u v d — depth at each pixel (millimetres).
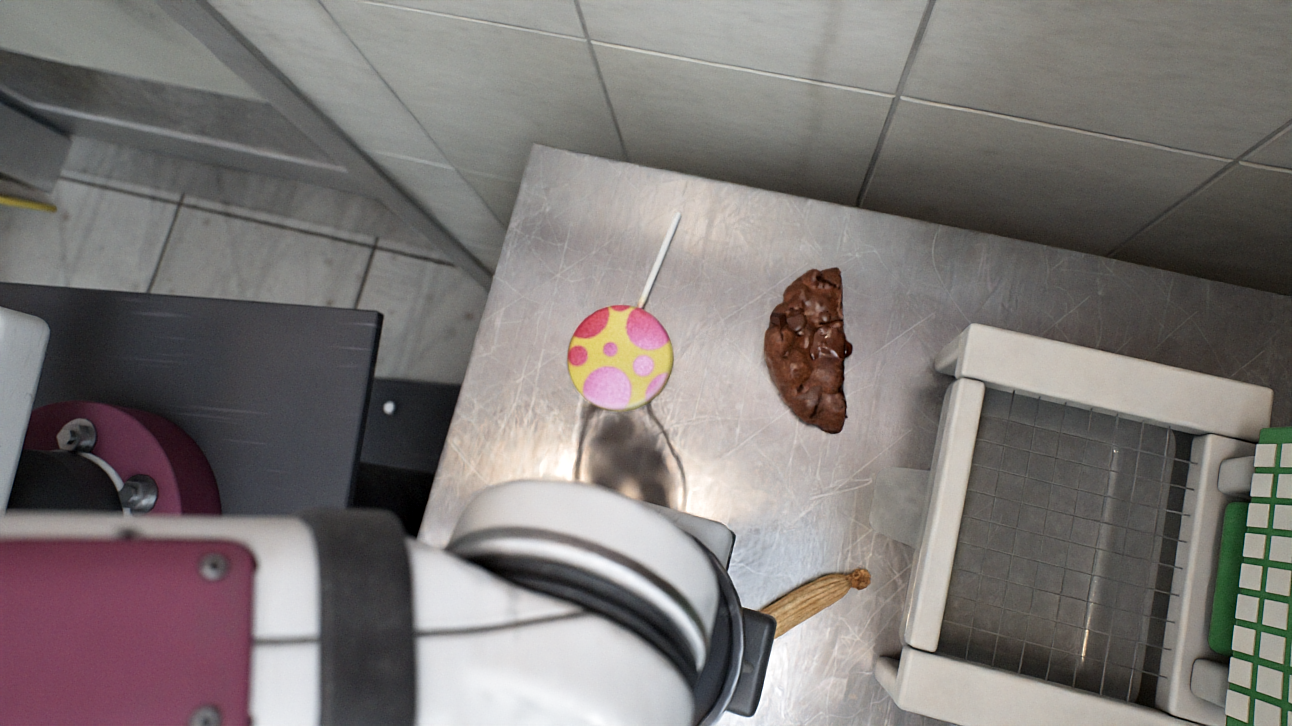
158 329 605
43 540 118
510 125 718
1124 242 641
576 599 155
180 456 553
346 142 851
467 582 150
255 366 592
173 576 124
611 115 650
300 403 583
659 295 559
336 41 641
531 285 570
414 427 1425
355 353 586
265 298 1512
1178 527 470
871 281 547
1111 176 545
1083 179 559
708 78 554
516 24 548
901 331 539
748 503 527
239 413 586
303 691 127
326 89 742
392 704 132
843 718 498
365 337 588
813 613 499
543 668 144
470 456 551
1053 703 409
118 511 523
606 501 168
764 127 602
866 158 609
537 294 568
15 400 429
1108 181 553
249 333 597
